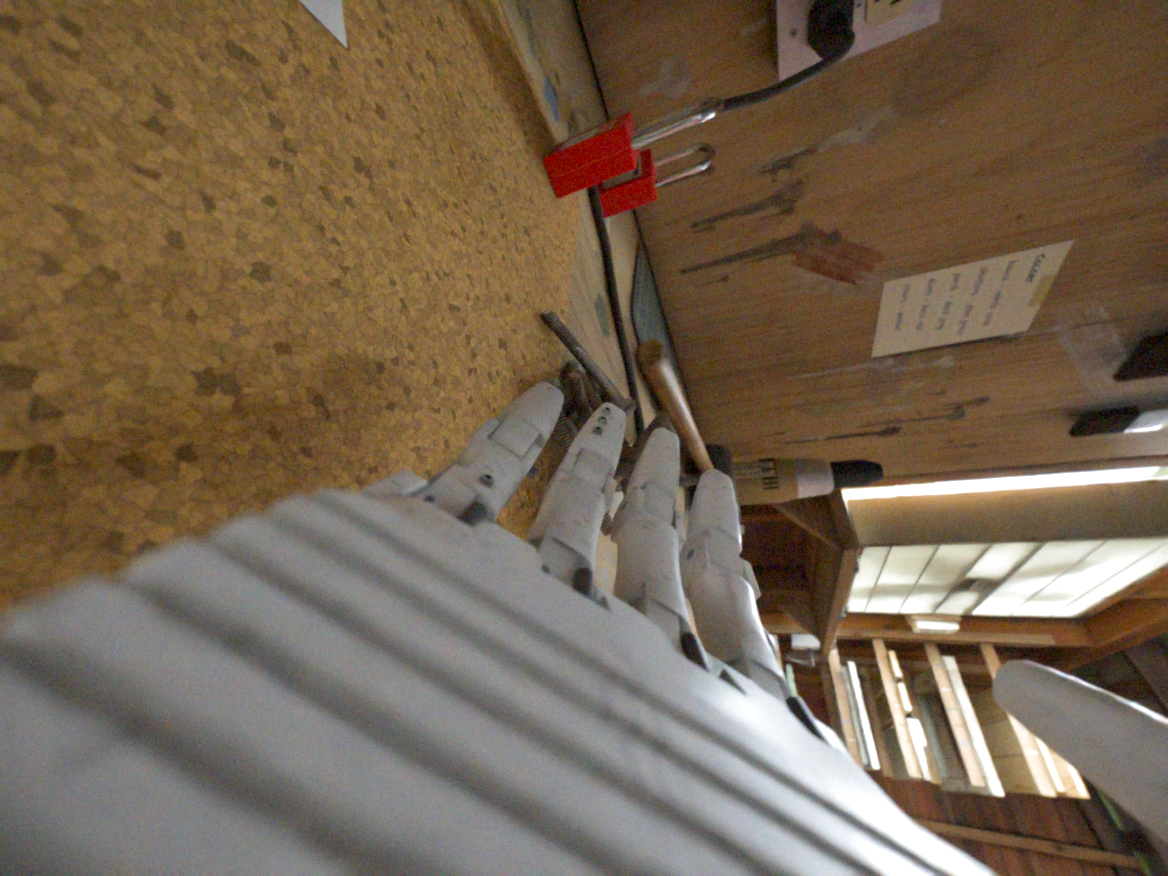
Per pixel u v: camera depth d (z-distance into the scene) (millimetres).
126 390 59
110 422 57
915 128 395
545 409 110
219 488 68
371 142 109
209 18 76
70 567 52
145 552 58
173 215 67
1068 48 341
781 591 1485
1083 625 1570
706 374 679
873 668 2477
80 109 59
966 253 479
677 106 404
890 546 851
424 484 65
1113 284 486
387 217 111
